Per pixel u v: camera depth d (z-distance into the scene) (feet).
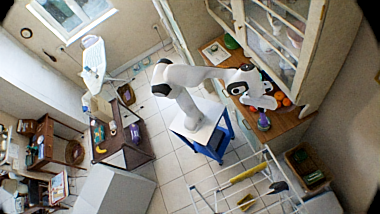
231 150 7.132
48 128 8.087
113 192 5.546
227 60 5.478
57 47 8.940
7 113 7.466
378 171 2.703
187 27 5.492
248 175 3.846
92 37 8.755
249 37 4.097
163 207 7.046
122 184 5.836
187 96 4.004
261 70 4.848
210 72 3.158
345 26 1.822
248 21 4.169
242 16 3.240
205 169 7.153
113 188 5.527
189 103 3.905
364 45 2.054
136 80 10.881
